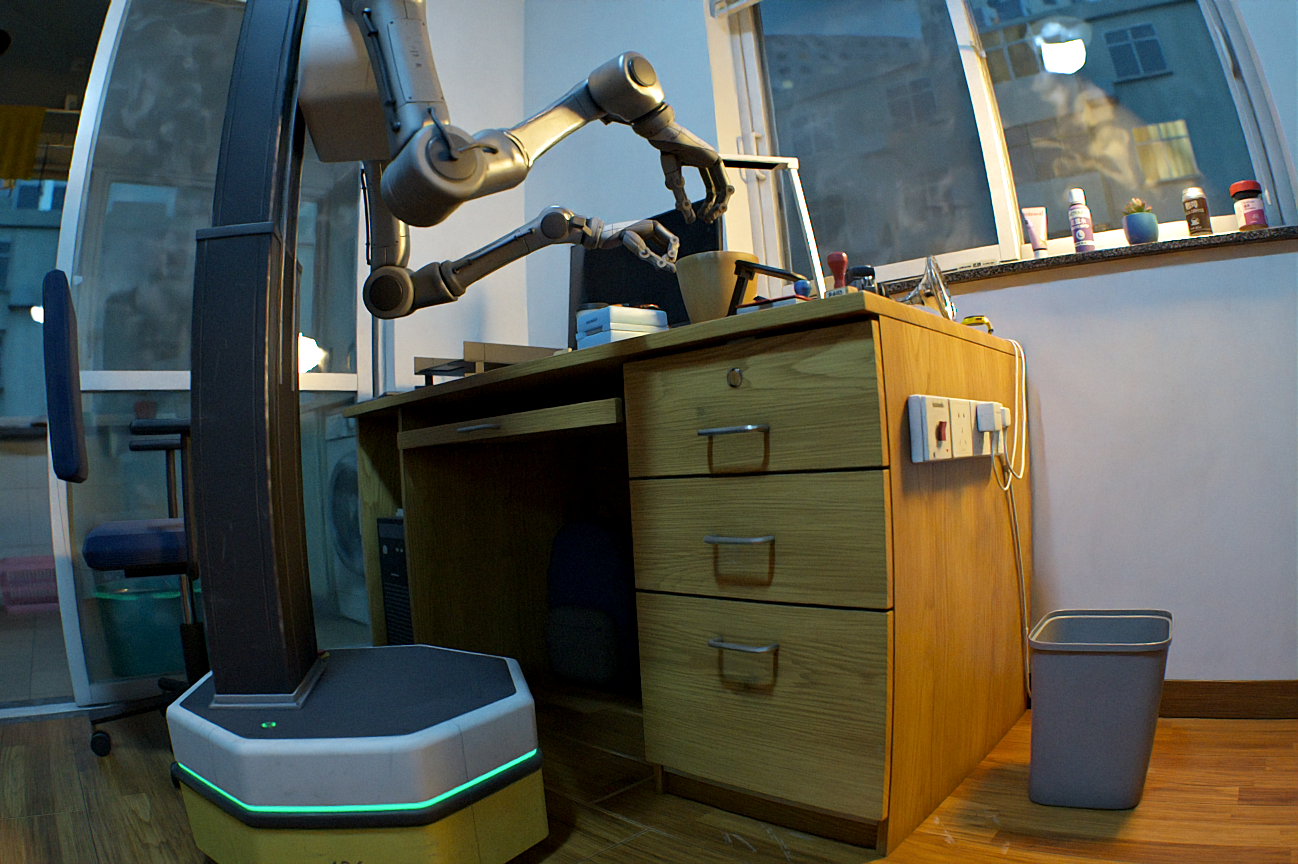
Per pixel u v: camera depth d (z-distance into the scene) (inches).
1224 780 32.75
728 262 48.93
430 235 87.78
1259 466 40.53
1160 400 46.23
